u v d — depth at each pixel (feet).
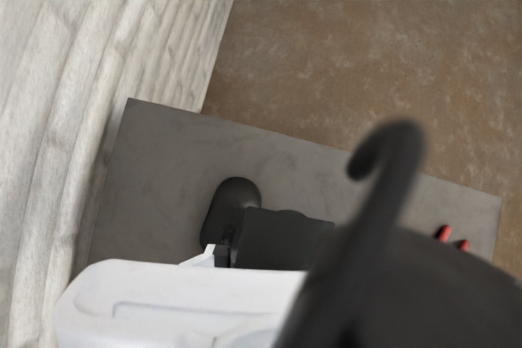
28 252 1.236
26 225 1.215
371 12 4.603
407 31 4.605
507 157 4.523
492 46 4.673
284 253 0.700
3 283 1.087
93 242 1.478
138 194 1.506
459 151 4.488
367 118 4.462
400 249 0.172
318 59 4.501
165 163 1.522
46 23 1.031
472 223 1.561
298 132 4.405
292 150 1.551
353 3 4.602
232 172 1.532
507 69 4.654
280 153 1.548
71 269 1.672
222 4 3.847
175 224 1.502
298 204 1.532
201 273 0.561
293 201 1.533
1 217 1.020
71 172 1.519
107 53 1.573
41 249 1.330
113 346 0.360
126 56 1.818
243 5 4.524
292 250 0.702
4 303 1.085
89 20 1.311
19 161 1.076
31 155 1.144
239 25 4.495
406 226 1.545
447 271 0.164
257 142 1.547
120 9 1.568
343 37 4.546
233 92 4.413
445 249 0.204
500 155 4.519
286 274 0.567
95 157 1.715
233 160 1.536
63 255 1.556
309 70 4.482
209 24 3.496
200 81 3.879
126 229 1.491
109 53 1.584
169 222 1.502
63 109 1.300
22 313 1.220
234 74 4.434
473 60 4.627
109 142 1.861
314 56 4.502
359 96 4.482
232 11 4.510
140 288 0.506
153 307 0.474
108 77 1.629
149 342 0.356
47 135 1.258
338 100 4.464
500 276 0.190
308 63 4.489
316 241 0.709
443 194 1.566
